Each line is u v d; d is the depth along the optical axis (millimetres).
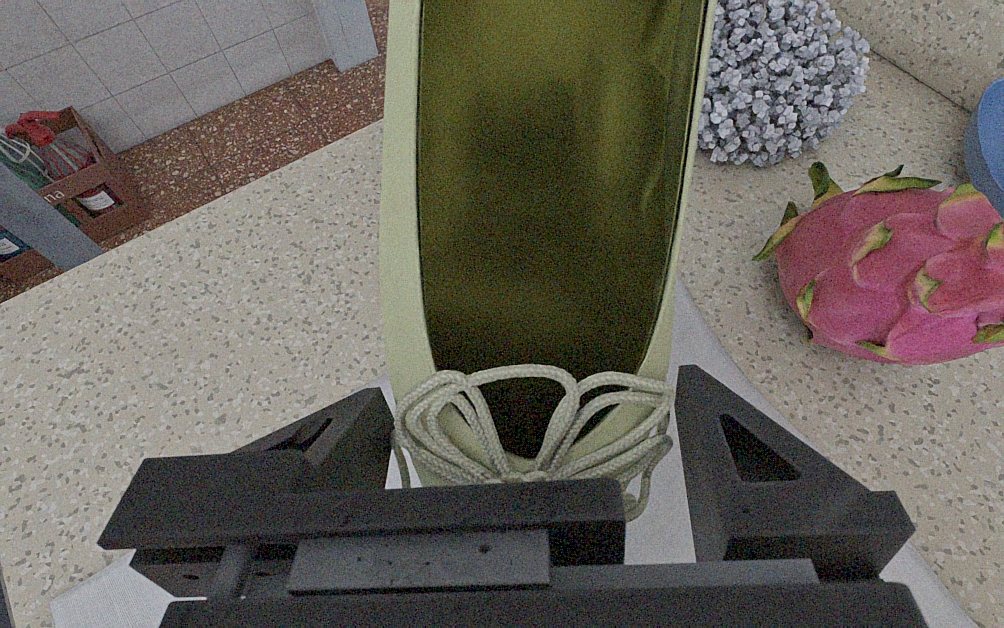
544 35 118
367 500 90
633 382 121
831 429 241
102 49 1338
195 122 1587
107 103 1433
